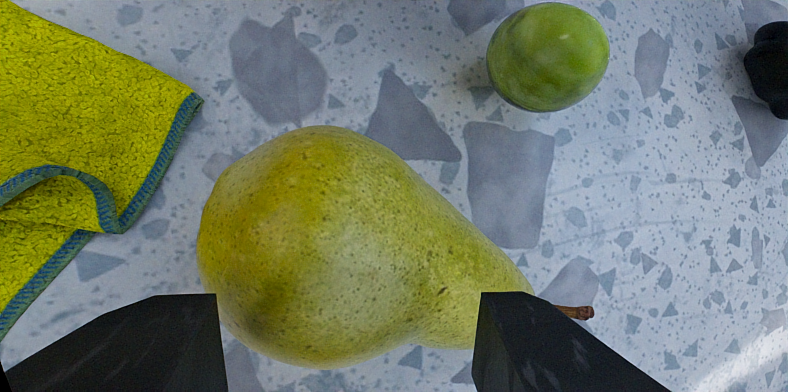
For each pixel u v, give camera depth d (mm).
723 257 229
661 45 227
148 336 55
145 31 118
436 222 114
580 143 196
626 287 198
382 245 96
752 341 233
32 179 90
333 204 89
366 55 155
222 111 128
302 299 82
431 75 167
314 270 84
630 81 214
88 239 104
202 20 127
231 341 120
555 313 97
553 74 138
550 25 136
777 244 251
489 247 131
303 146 94
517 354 80
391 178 105
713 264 225
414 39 165
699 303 217
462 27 176
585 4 207
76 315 102
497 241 172
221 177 89
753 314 235
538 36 136
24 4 104
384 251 96
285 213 83
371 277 92
